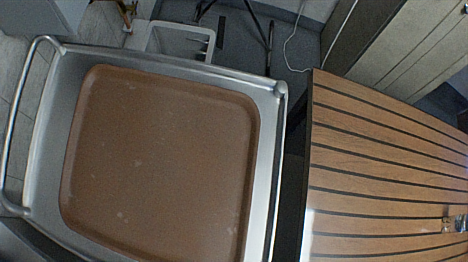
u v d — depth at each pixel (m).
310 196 0.447
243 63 1.463
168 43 1.228
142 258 0.394
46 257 0.338
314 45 1.560
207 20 1.501
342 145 0.478
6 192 0.365
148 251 0.413
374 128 0.497
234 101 0.494
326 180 0.457
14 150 0.403
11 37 0.334
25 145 0.454
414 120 0.522
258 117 0.478
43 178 0.419
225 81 0.523
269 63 1.457
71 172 0.421
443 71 0.842
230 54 1.467
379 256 0.433
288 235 1.050
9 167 0.381
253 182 0.450
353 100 0.505
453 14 0.550
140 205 0.432
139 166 0.448
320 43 1.572
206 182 0.458
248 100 0.485
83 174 0.426
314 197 0.447
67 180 0.411
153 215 0.431
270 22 1.543
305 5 1.400
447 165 0.512
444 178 0.500
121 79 0.480
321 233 0.433
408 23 0.718
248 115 0.495
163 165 0.455
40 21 0.283
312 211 0.441
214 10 1.529
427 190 0.483
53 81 0.473
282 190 1.093
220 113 0.491
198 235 0.434
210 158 0.469
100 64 0.464
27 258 0.310
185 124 0.477
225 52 1.466
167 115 0.477
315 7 1.392
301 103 0.602
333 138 0.478
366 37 0.939
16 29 0.296
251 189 0.447
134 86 0.482
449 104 1.556
